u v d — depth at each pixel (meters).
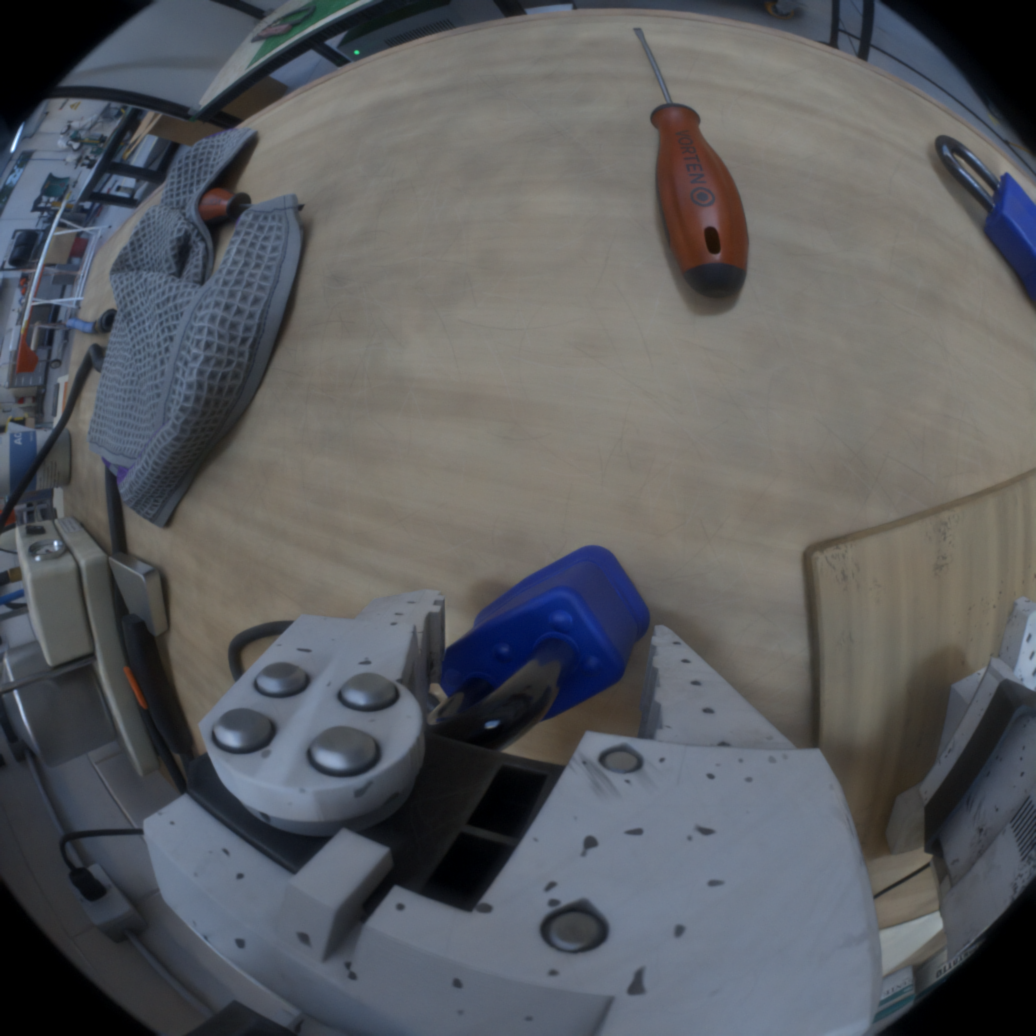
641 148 0.119
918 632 0.098
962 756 0.057
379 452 0.173
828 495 0.118
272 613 0.212
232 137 0.183
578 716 0.157
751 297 0.118
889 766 0.103
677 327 0.128
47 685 0.235
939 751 0.092
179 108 0.481
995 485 0.086
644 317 0.131
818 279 0.107
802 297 0.111
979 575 0.086
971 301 0.080
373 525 0.178
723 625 0.135
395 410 0.168
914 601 0.099
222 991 0.129
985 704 0.057
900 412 0.104
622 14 0.101
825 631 0.112
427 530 0.169
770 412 0.122
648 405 0.135
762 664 0.131
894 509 0.109
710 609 0.136
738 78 0.095
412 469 0.168
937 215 0.076
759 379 0.121
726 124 0.105
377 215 0.161
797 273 0.110
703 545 0.135
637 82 0.112
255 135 0.186
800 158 0.098
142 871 0.230
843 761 0.111
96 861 0.188
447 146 0.145
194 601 0.247
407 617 0.092
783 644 0.128
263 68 0.450
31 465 0.302
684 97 0.107
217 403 0.179
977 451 0.091
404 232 0.157
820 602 0.112
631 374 0.136
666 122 0.098
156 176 1.698
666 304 0.128
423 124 0.147
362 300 0.168
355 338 0.171
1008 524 0.079
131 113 0.999
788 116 0.093
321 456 0.184
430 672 0.100
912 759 0.098
